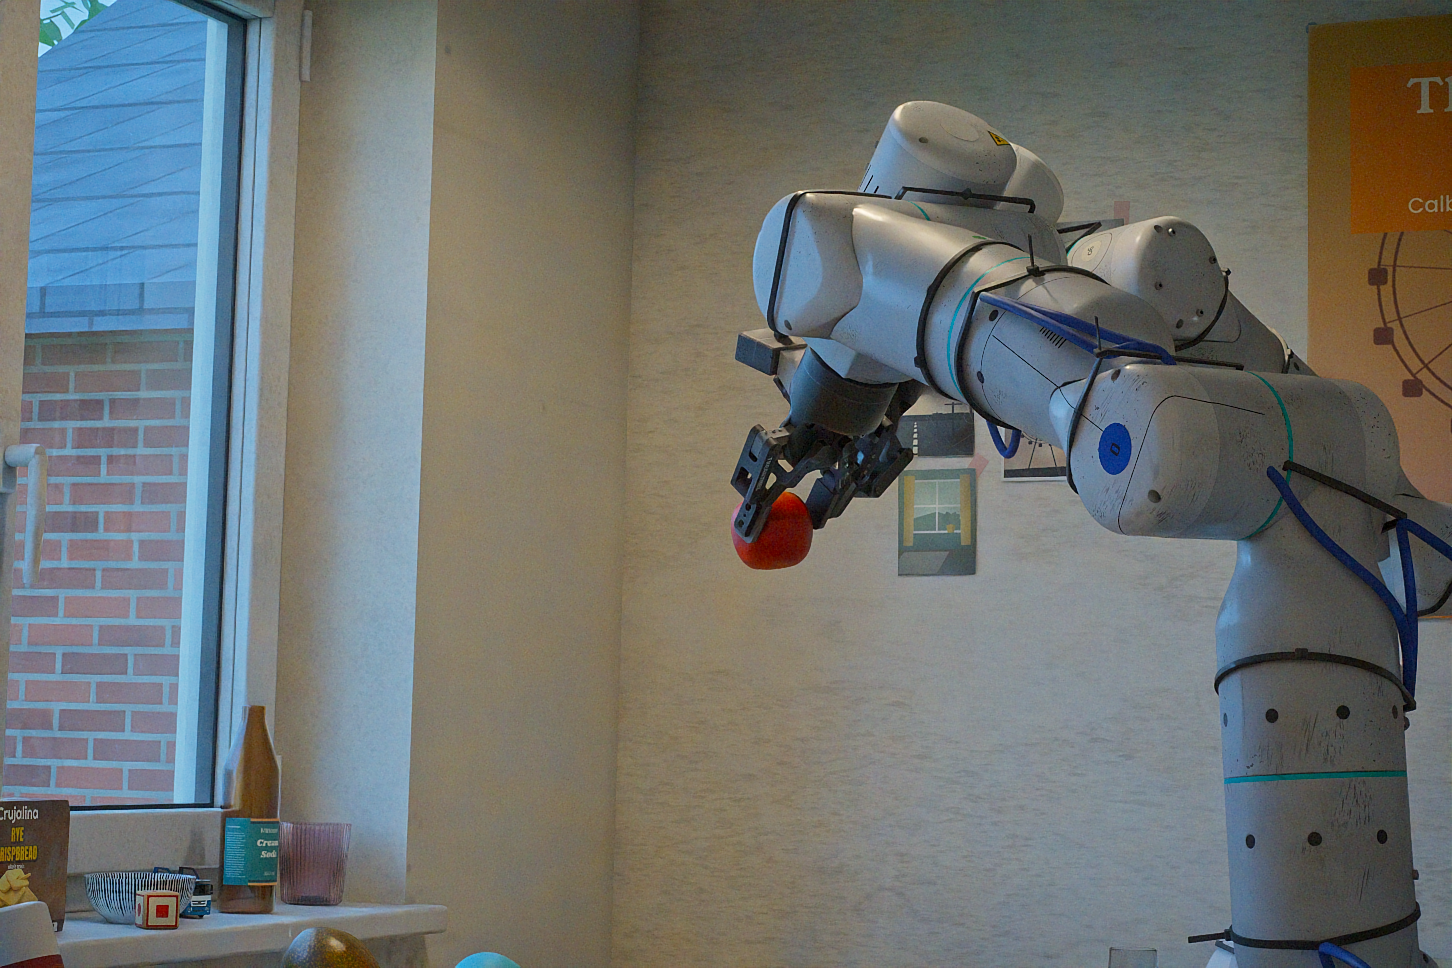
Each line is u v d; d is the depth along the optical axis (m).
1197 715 3.408
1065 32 3.545
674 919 3.635
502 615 3.388
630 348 3.728
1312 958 1.617
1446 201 3.348
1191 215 3.464
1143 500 1.636
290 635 3.248
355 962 2.458
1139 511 1.640
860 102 3.639
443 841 3.248
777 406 3.644
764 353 2.234
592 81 3.629
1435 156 3.356
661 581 3.683
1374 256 3.375
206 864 3.070
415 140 3.244
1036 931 3.458
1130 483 1.645
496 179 3.381
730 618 3.642
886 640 3.562
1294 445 1.662
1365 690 1.637
